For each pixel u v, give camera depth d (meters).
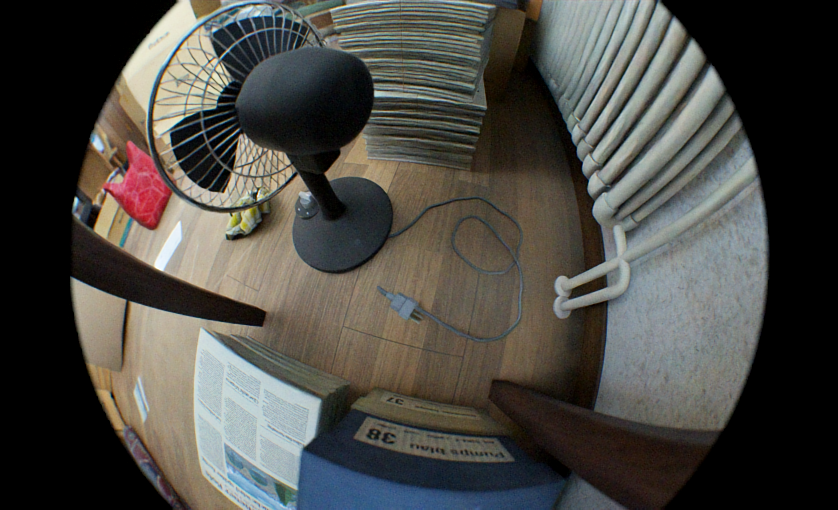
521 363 0.303
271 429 0.152
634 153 0.150
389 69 0.256
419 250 0.373
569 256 0.371
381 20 0.172
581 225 0.393
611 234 0.296
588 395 0.233
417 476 0.087
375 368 0.304
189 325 0.302
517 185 0.429
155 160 0.066
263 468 0.126
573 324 0.322
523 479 0.081
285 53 0.090
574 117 0.280
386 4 0.143
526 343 0.315
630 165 0.174
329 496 0.068
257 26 0.080
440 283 0.353
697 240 0.098
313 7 0.824
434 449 0.134
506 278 0.356
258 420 0.154
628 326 0.211
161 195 0.402
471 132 0.339
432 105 0.300
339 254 0.347
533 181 0.436
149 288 0.092
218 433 0.133
